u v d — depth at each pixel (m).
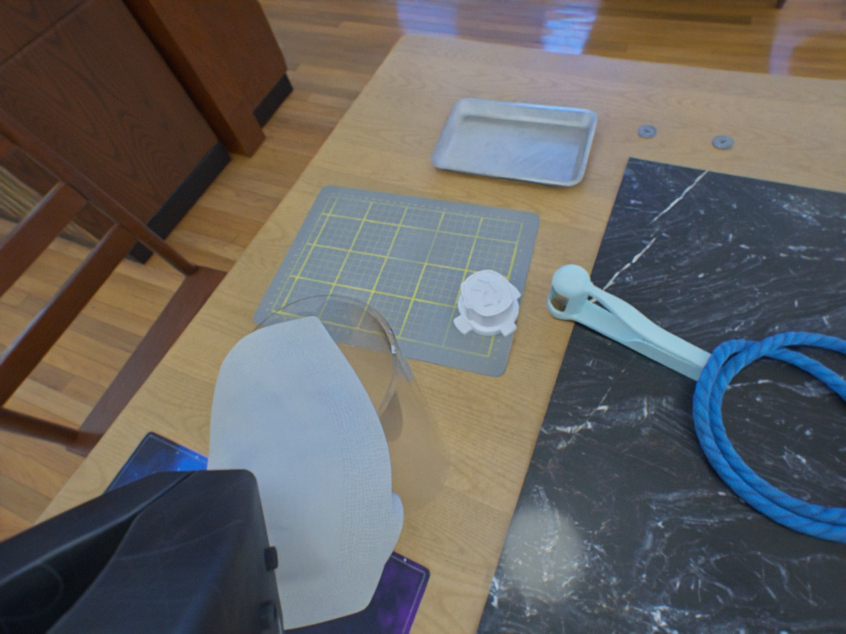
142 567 0.094
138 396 0.507
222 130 1.746
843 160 0.544
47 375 1.439
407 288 0.530
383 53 2.075
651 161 0.577
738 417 0.416
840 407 0.410
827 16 1.802
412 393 0.468
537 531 0.390
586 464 0.412
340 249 0.571
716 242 0.508
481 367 0.470
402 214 0.587
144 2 1.354
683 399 0.429
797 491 0.383
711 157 0.572
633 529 0.383
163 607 0.084
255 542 0.116
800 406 0.414
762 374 0.432
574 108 0.621
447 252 0.548
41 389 1.417
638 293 0.489
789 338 0.424
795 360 0.425
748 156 0.566
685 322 0.466
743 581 0.358
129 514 0.115
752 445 0.403
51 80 1.241
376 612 0.379
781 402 0.418
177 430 0.481
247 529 0.109
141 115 1.471
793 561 0.361
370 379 0.482
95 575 0.109
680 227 0.524
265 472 0.171
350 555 0.182
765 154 0.564
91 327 1.511
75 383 1.413
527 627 0.360
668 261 0.504
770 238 0.502
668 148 0.589
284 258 0.575
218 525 0.107
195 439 0.474
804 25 1.796
